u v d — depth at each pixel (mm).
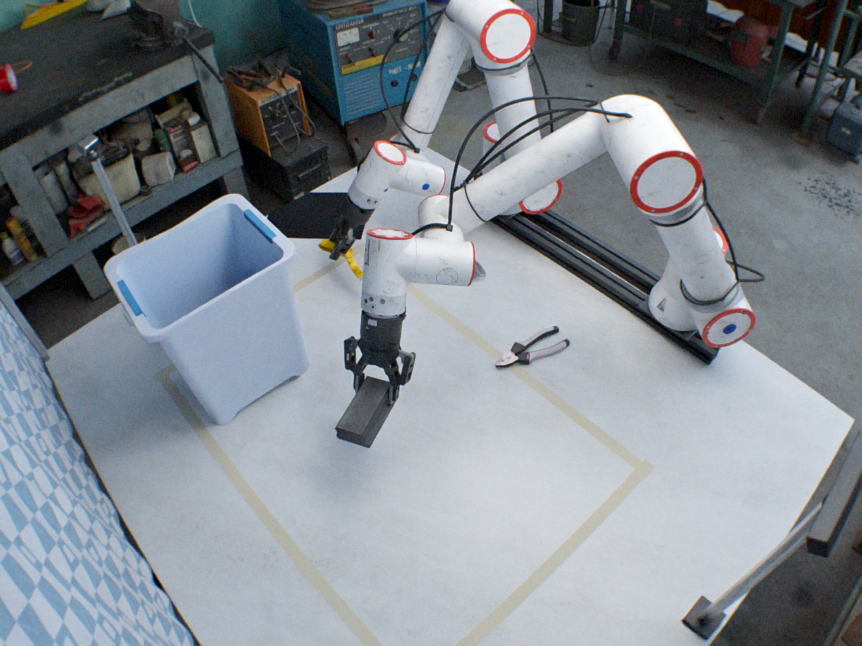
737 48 3323
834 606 1594
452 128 3414
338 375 1363
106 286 2641
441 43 1267
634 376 1325
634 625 973
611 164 3137
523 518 1124
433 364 1372
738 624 1607
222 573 1065
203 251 1267
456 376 1348
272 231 1172
